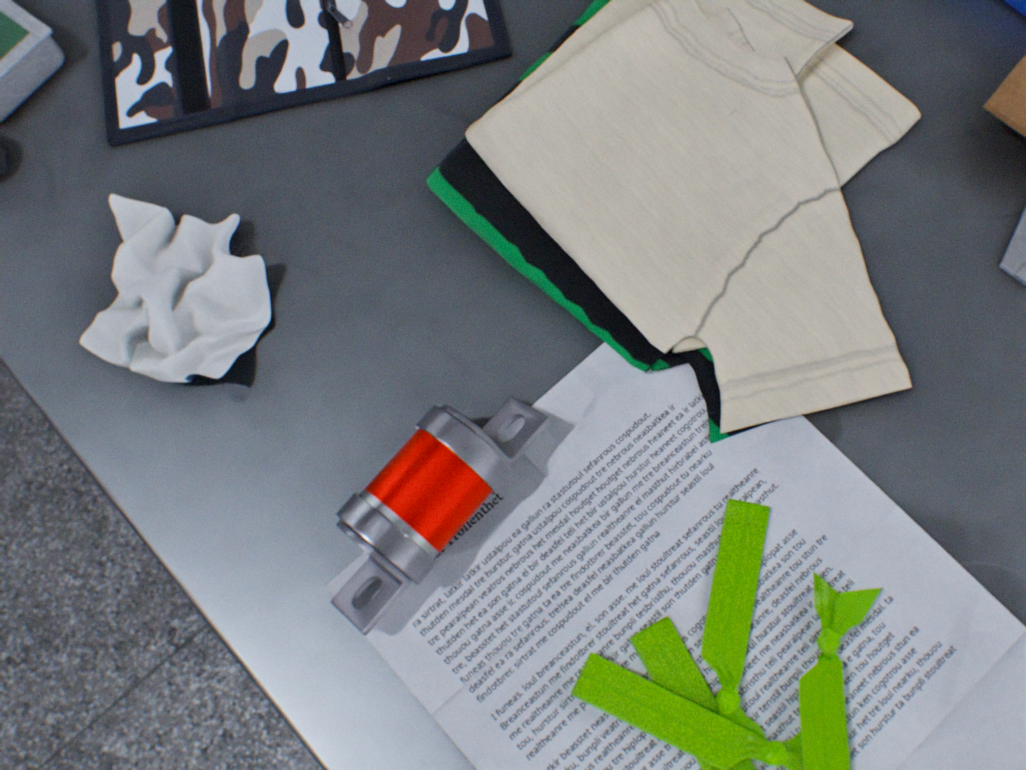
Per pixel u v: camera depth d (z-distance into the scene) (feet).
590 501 1.459
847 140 1.621
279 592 1.432
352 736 1.369
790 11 1.697
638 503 1.456
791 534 1.436
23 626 4.213
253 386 1.531
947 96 1.660
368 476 1.482
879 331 1.519
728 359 1.498
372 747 1.363
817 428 1.488
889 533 1.433
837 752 1.326
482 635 1.403
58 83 1.712
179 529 1.465
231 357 1.507
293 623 1.418
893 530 1.435
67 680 4.139
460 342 1.545
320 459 1.492
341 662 1.400
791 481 1.461
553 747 1.355
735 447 1.479
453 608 1.416
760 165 1.578
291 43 1.714
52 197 1.643
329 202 1.627
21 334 1.568
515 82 1.690
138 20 1.737
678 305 1.505
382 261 1.592
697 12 1.668
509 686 1.381
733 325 1.507
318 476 1.484
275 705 1.385
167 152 1.664
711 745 1.333
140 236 1.553
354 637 1.410
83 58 1.727
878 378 1.493
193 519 1.469
